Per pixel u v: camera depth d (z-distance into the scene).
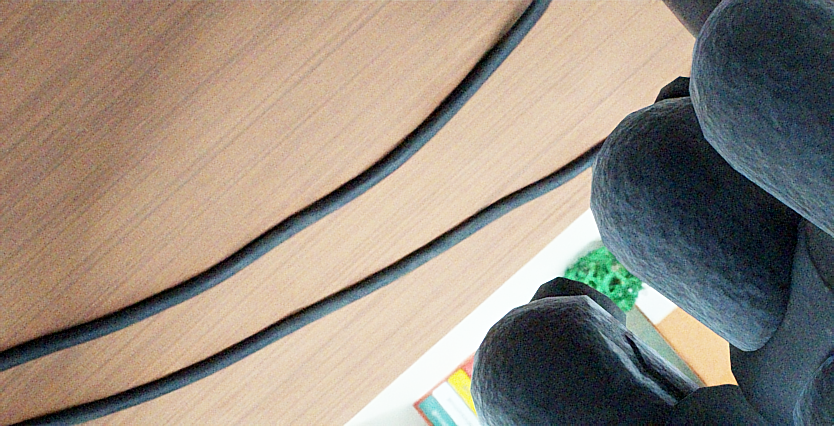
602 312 0.173
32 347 0.446
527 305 0.173
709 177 0.156
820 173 0.138
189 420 0.522
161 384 0.494
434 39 0.461
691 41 0.543
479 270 0.564
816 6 0.138
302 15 0.422
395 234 0.518
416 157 0.496
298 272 0.501
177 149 0.430
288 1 0.416
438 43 0.464
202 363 0.502
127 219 0.437
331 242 0.500
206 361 0.502
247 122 0.439
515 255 0.571
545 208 0.561
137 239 0.445
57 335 0.450
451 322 0.577
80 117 0.401
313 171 0.470
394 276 0.527
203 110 0.425
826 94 0.136
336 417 0.576
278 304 0.506
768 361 0.160
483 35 0.474
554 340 0.168
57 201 0.416
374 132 0.475
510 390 0.168
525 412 0.168
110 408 0.485
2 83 0.378
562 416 0.167
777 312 0.156
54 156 0.405
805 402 0.155
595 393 0.167
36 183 0.407
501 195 0.539
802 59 0.137
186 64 0.410
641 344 0.173
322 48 0.436
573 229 1.710
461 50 0.472
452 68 0.476
